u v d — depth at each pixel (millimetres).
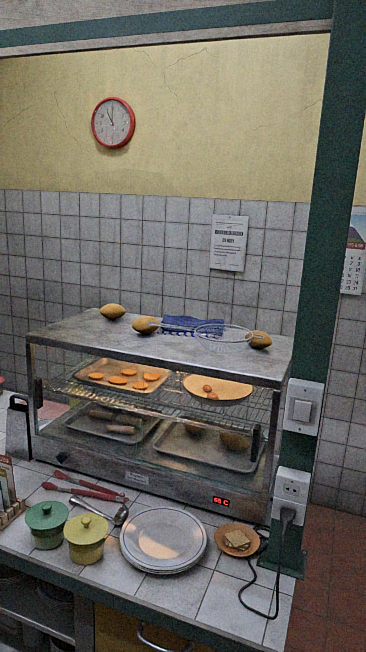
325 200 868
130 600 1004
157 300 2779
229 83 2316
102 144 2616
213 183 2475
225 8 902
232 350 1314
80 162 2739
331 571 2228
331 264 893
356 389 2466
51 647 1358
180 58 2374
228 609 991
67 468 1477
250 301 2563
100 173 2708
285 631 944
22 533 1184
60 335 1376
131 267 2788
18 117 2820
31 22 1063
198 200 2529
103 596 1033
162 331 1439
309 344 949
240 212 2460
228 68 2300
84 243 2869
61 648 1371
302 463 1022
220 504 1266
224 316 2644
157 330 1476
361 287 2316
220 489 1255
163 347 1311
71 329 1442
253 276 2521
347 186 848
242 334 1477
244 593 1034
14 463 1488
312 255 902
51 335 1372
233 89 2316
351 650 1827
